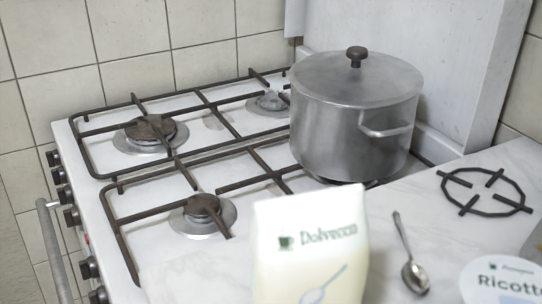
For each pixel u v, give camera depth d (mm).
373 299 532
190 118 1027
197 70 1139
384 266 570
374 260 577
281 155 915
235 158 908
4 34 923
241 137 928
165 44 1075
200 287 545
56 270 866
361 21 997
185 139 957
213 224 756
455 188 688
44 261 1196
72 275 1251
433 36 841
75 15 964
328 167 774
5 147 1022
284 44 1214
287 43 1217
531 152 760
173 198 814
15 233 1127
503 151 762
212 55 1139
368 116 715
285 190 797
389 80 746
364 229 415
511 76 792
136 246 725
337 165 766
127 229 754
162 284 549
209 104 995
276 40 1198
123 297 649
